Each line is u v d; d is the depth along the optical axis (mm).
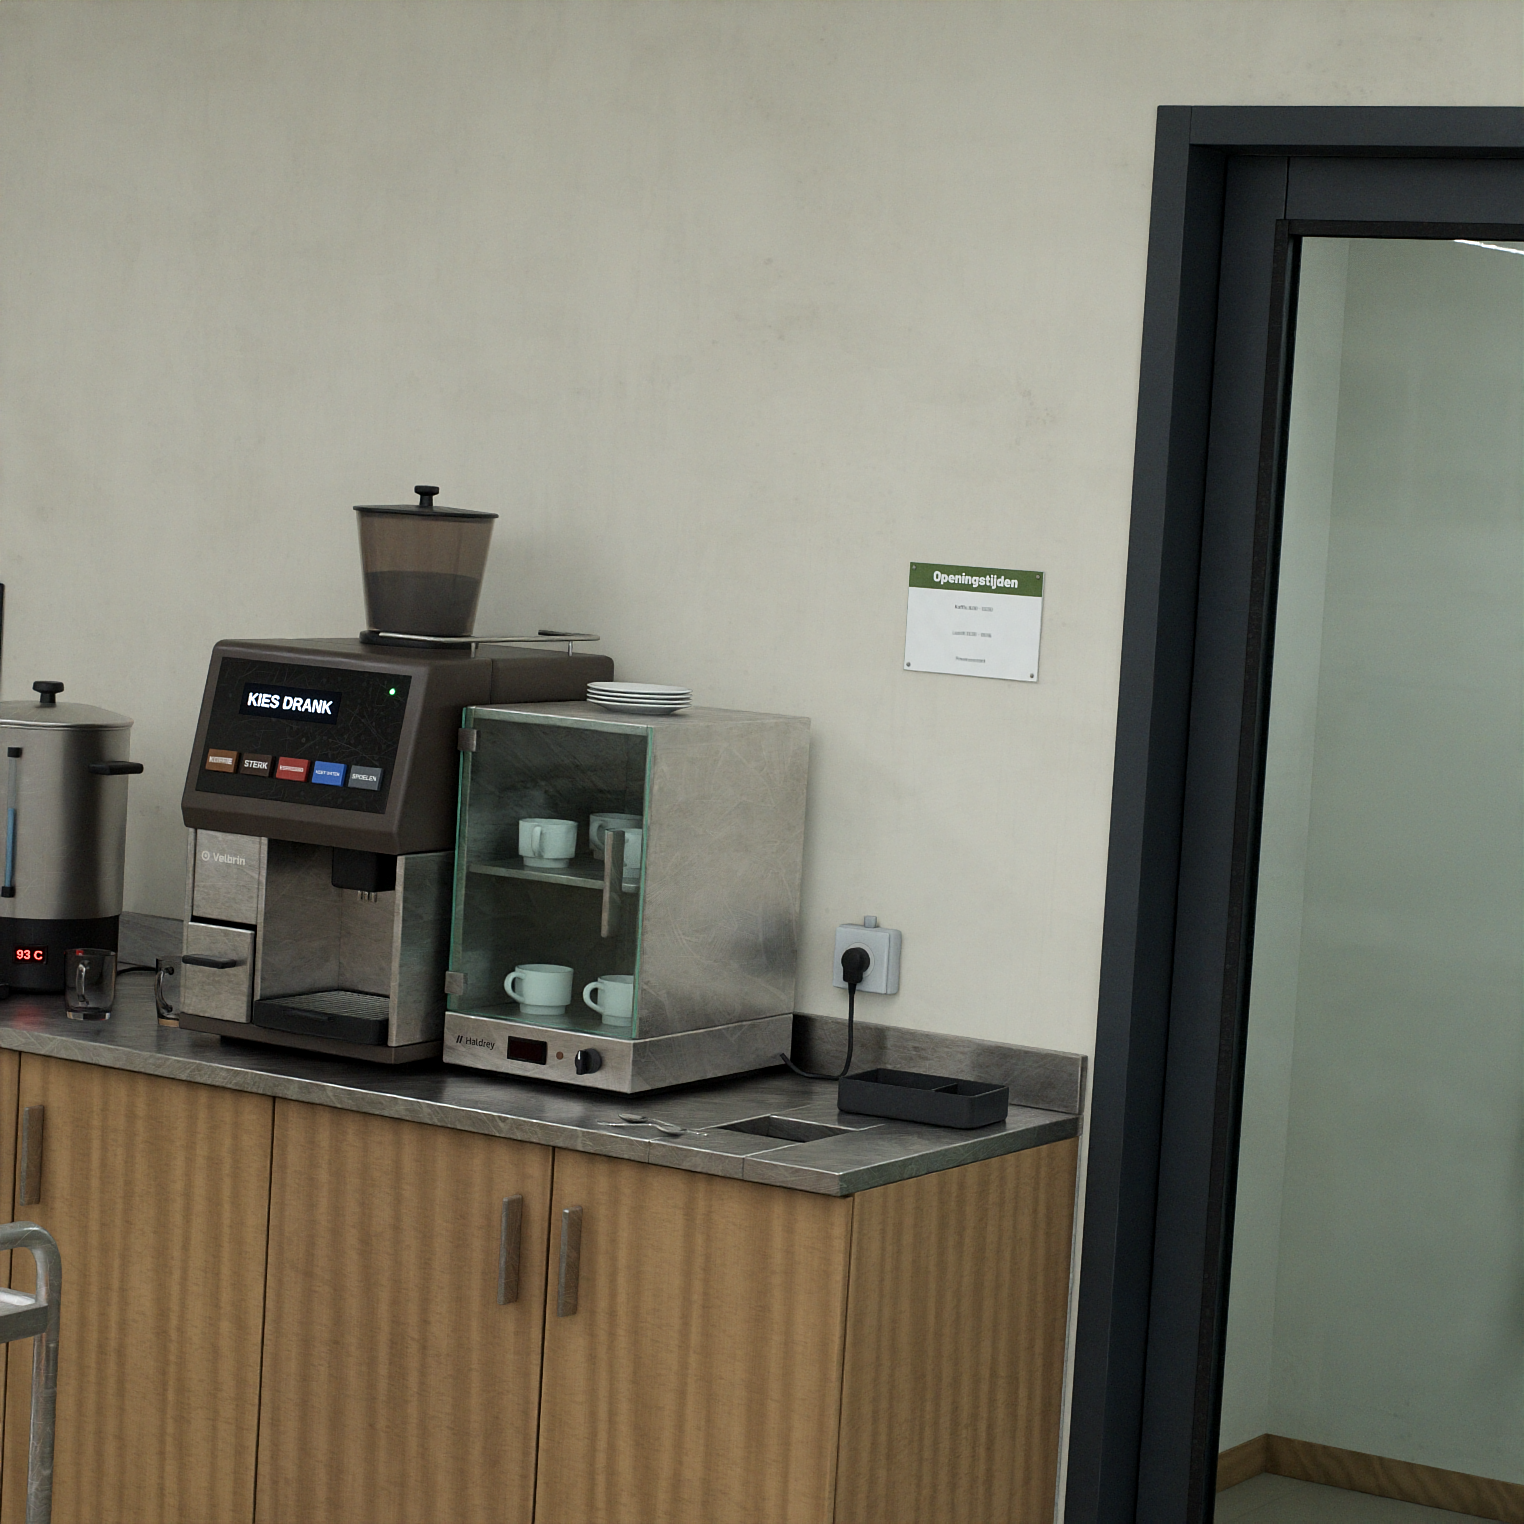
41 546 6207
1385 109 4940
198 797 5334
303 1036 5271
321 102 5870
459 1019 5228
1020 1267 5111
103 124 6105
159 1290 5308
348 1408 5138
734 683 5509
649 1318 4873
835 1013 5438
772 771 5308
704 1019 5219
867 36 5354
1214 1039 5237
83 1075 5369
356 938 5440
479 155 5716
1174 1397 5288
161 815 6091
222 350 5991
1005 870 5284
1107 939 5196
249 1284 5222
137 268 6078
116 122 6091
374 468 5841
